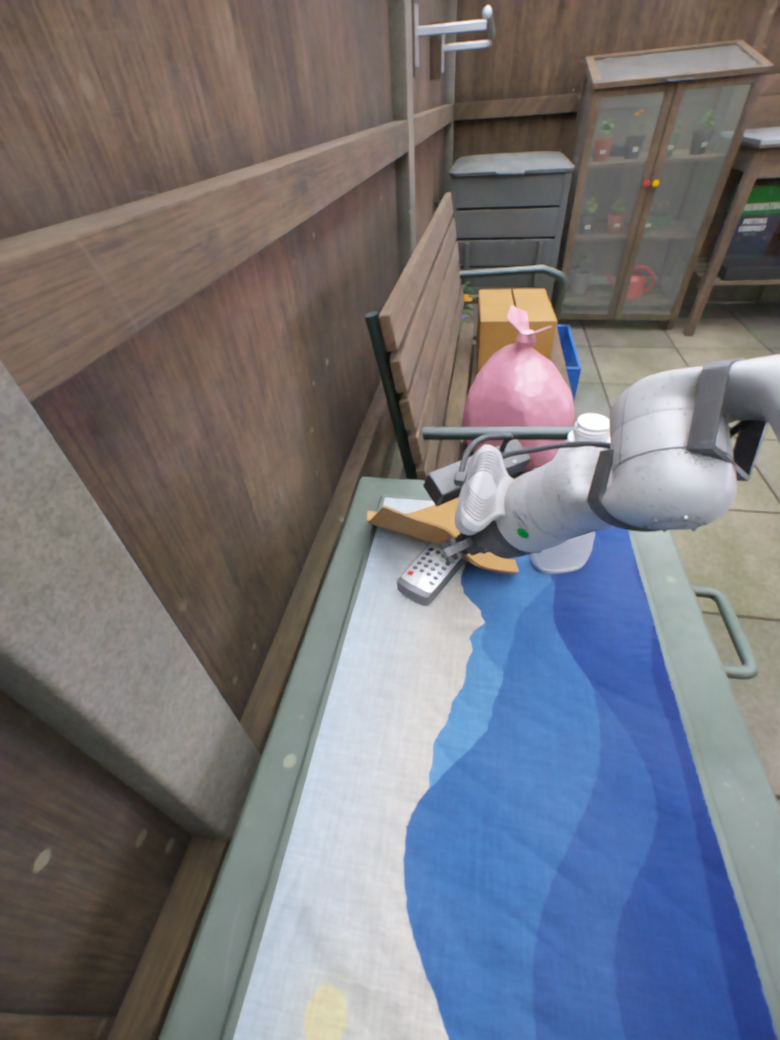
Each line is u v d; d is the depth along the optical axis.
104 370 0.382
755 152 2.087
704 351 2.472
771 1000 0.342
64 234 0.298
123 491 0.415
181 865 0.540
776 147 2.064
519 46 2.392
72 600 0.311
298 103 0.711
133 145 0.400
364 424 1.241
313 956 0.367
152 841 0.494
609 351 2.531
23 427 0.269
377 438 1.243
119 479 0.409
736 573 1.368
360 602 0.619
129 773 0.416
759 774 0.457
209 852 0.547
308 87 0.748
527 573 0.642
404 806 0.439
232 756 0.552
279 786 0.469
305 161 0.640
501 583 0.631
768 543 1.449
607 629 0.570
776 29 2.234
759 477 1.685
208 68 0.489
